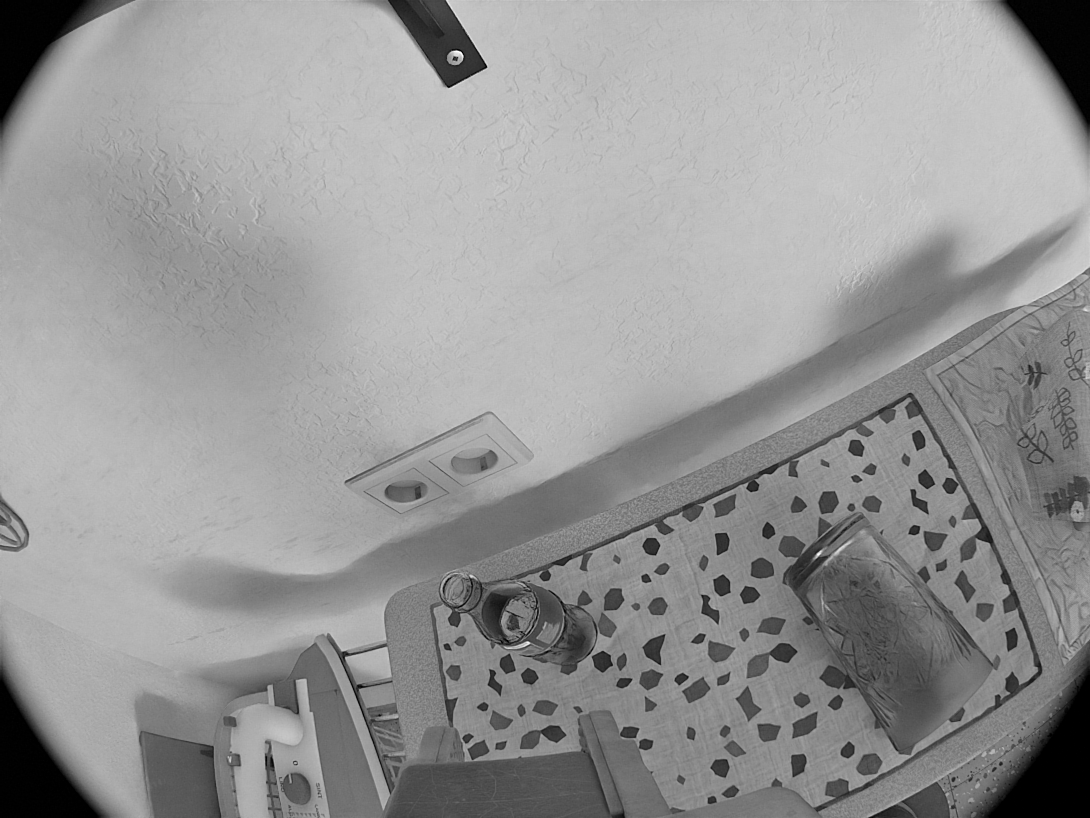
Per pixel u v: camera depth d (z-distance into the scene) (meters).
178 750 0.707
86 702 0.612
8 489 0.356
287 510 0.485
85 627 0.654
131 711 0.705
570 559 0.465
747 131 0.289
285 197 0.261
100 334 0.281
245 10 0.174
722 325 0.421
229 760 0.321
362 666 0.956
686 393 0.480
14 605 0.556
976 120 0.290
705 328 0.420
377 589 0.665
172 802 0.608
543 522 0.608
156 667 0.832
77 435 0.338
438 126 0.254
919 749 0.257
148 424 0.355
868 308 0.446
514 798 0.062
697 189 0.318
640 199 0.317
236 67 0.195
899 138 0.302
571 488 0.562
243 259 0.281
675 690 0.370
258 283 0.297
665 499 0.459
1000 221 0.386
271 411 0.381
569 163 0.288
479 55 0.224
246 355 0.335
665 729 0.356
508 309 0.363
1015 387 0.350
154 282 0.270
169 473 0.405
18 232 0.199
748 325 0.428
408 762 0.128
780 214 0.344
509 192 0.295
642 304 0.386
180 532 0.478
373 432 0.427
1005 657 0.256
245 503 0.462
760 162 0.308
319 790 0.361
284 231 0.276
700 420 0.520
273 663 0.876
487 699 0.425
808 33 0.237
